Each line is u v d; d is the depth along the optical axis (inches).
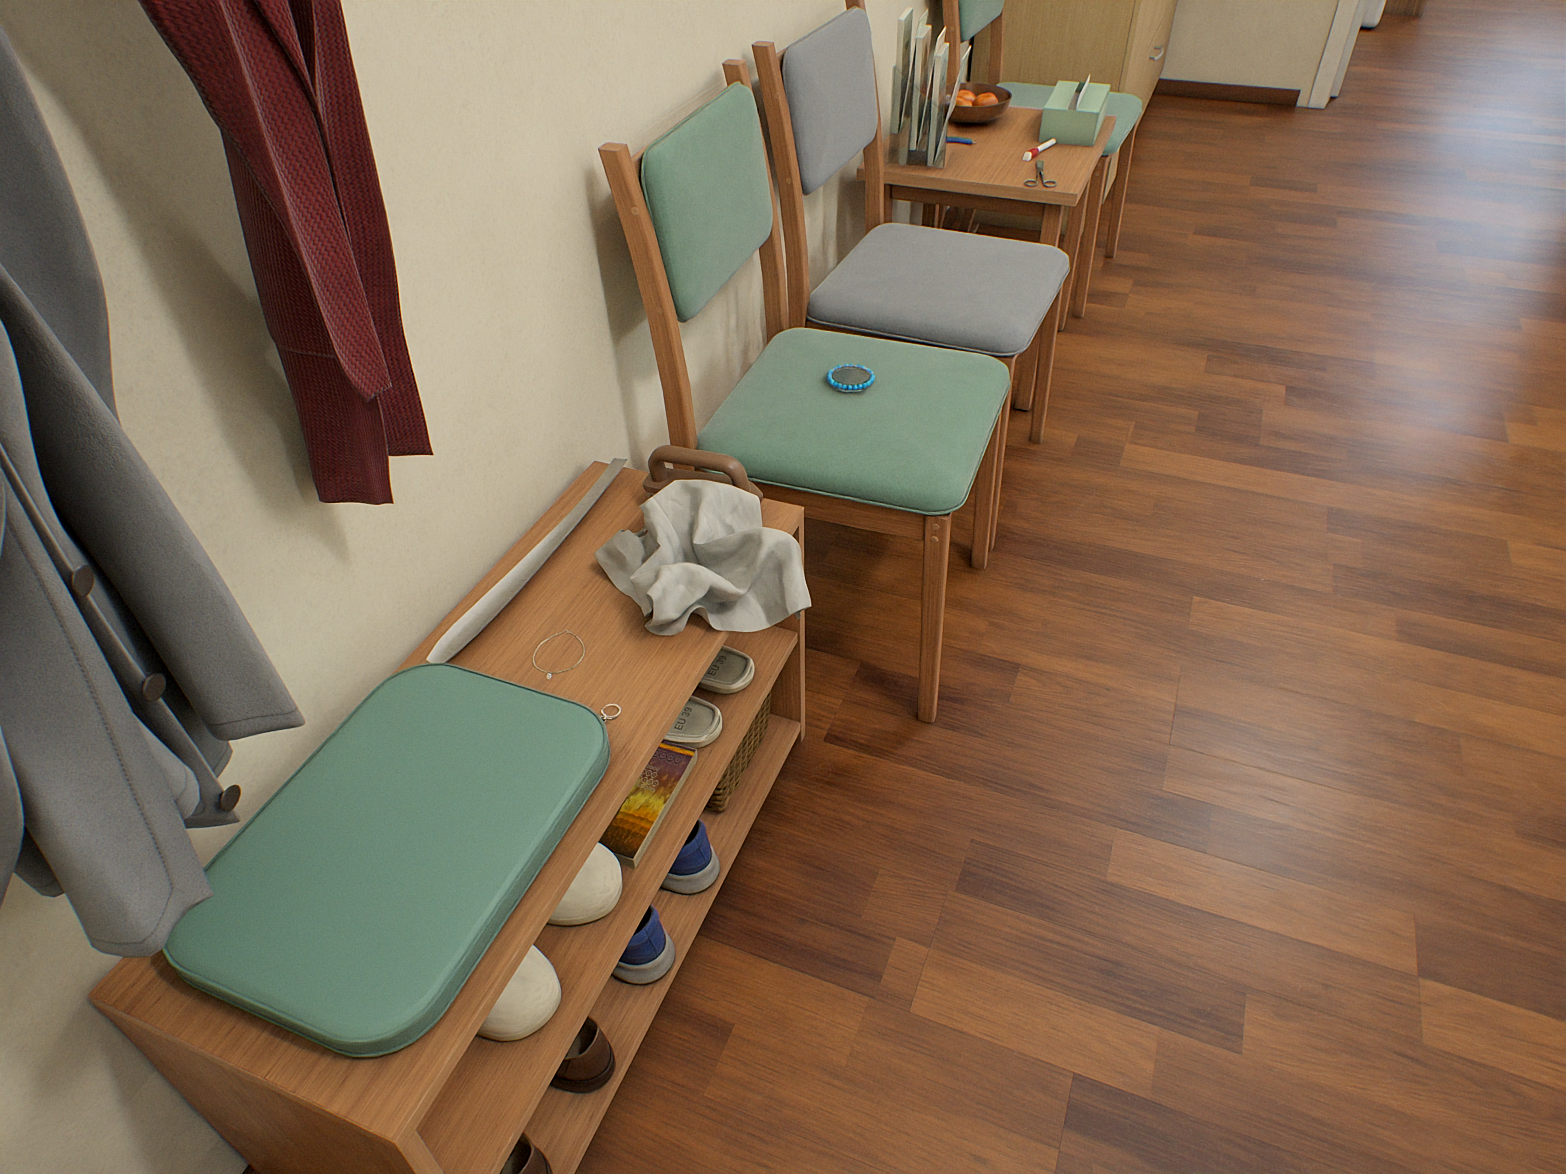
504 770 38.95
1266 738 64.52
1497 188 132.55
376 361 32.47
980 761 63.61
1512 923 54.63
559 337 52.06
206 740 31.70
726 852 56.76
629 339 58.87
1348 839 58.79
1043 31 111.53
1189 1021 51.00
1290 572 76.45
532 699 41.81
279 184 27.35
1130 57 110.03
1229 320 106.74
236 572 36.37
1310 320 106.37
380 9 36.40
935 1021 51.26
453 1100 39.43
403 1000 32.21
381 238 34.42
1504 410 92.63
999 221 126.32
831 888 57.08
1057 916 55.49
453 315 44.01
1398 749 63.64
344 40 30.07
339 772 39.06
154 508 25.04
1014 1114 47.85
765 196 61.79
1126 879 57.12
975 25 99.17
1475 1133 46.81
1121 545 79.26
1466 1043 49.89
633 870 46.98
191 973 33.17
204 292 32.52
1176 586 75.53
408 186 39.72
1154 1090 48.53
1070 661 69.96
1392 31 192.13
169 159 30.38
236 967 33.18
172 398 32.35
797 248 70.02
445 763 39.27
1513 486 83.95
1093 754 63.84
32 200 23.89
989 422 60.95
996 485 75.19
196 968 33.30
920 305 71.06
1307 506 82.50
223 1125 40.08
